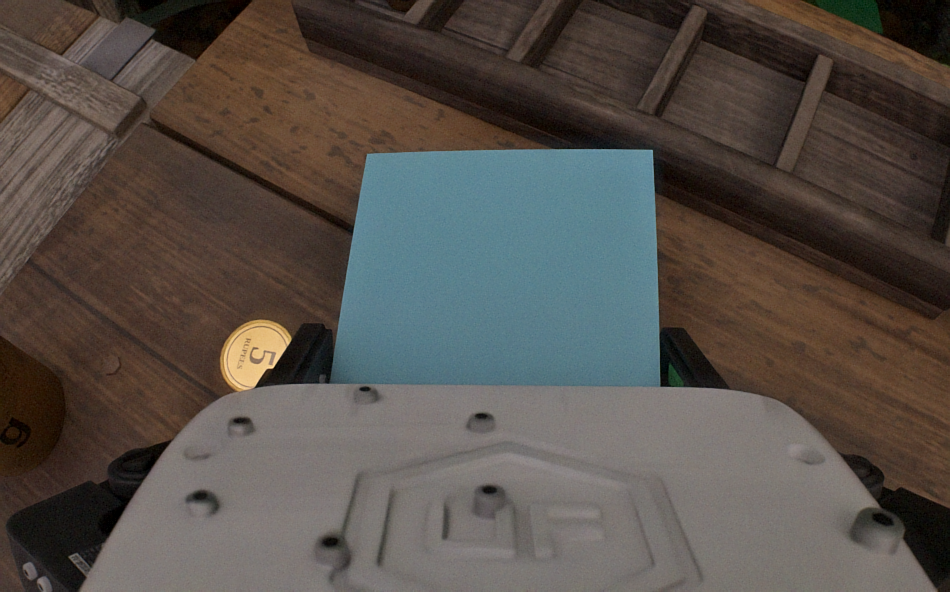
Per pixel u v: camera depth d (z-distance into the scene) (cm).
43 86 53.8
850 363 20.8
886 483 19.2
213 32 136.3
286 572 7.3
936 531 11.3
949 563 10.4
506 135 25.1
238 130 26.0
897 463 19.4
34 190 50.8
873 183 22.4
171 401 21.7
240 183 25.0
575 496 8.9
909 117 22.8
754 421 10.8
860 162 22.8
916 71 25.4
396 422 10.6
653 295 17.6
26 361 20.3
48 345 22.8
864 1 66.4
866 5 66.6
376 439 10.1
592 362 17.0
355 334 18.1
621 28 25.8
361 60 26.0
